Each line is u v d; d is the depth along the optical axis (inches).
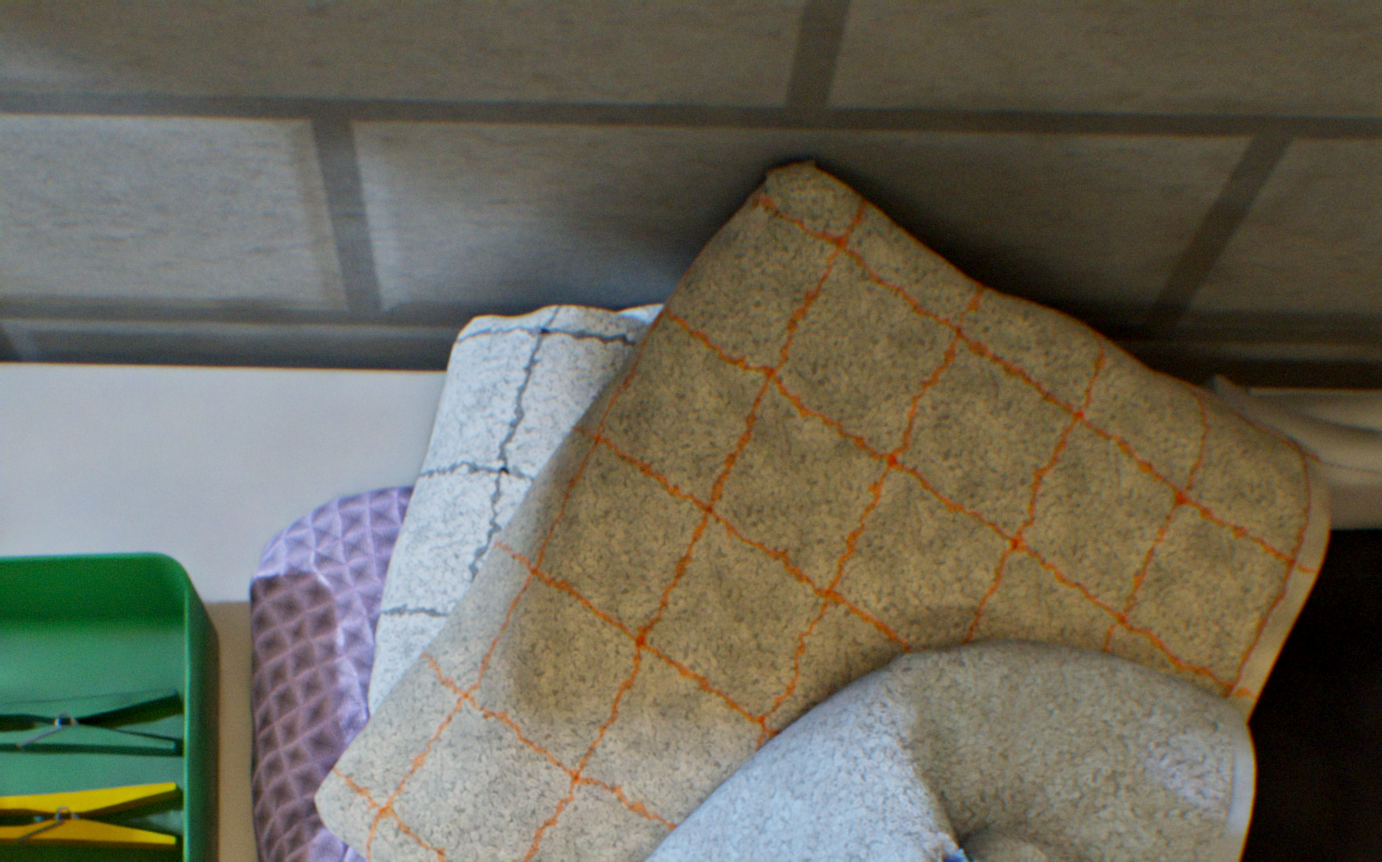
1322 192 23.99
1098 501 23.50
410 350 28.51
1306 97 22.15
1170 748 22.96
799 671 23.09
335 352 28.63
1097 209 24.48
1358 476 26.47
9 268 26.51
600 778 23.32
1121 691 22.89
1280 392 27.98
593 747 23.21
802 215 22.86
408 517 25.93
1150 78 21.88
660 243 25.50
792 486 23.02
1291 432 26.57
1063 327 23.35
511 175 24.05
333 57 21.86
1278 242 25.12
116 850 26.68
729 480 22.98
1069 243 25.26
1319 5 20.60
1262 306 26.71
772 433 23.01
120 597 26.43
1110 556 23.62
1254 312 26.87
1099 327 27.38
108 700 26.60
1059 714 22.84
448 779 23.43
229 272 26.48
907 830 21.00
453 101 22.60
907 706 21.52
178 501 27.74
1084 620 23.54
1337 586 24.89
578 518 23.28
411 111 22.81
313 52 21.78
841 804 21.45
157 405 28.02
